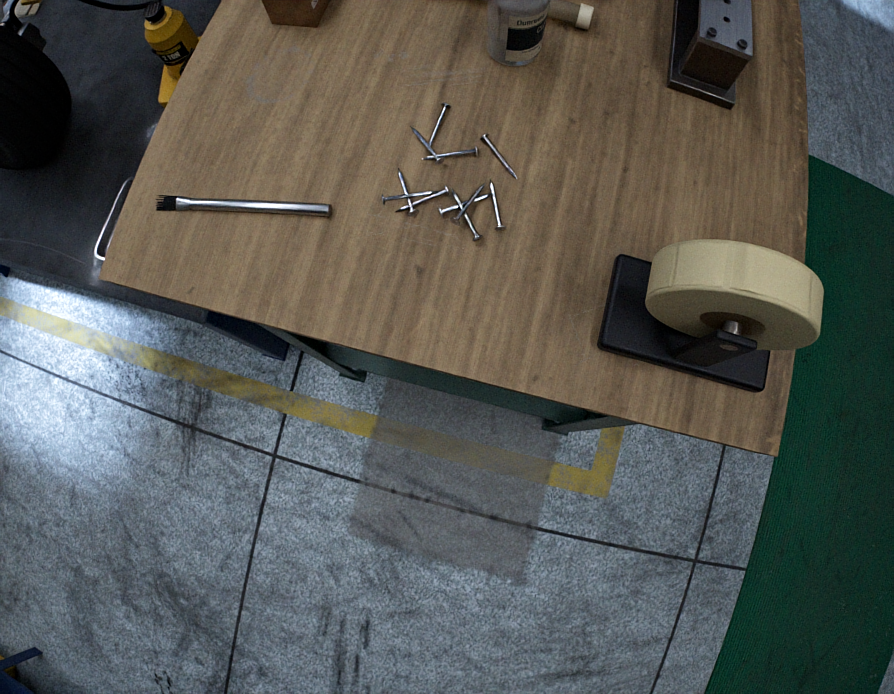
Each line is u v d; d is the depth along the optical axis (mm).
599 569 1236
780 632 1192
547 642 1215
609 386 412
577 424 970
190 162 443
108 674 1207
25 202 908
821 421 1261
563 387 413
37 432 1298
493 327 419
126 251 434
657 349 399
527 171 435
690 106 442
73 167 913
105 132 921
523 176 435
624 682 1196
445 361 417
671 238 426
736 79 446
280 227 433
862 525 1221
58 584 1242
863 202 1338
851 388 1270
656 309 351
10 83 634
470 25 455
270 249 431
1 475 1283
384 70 450
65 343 1329
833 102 1389
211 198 433
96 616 1231
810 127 1376
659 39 452
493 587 1236
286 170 439
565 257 425
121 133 919
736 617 1203
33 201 907
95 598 1237
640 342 400
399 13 459
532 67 448
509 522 1255
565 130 440
